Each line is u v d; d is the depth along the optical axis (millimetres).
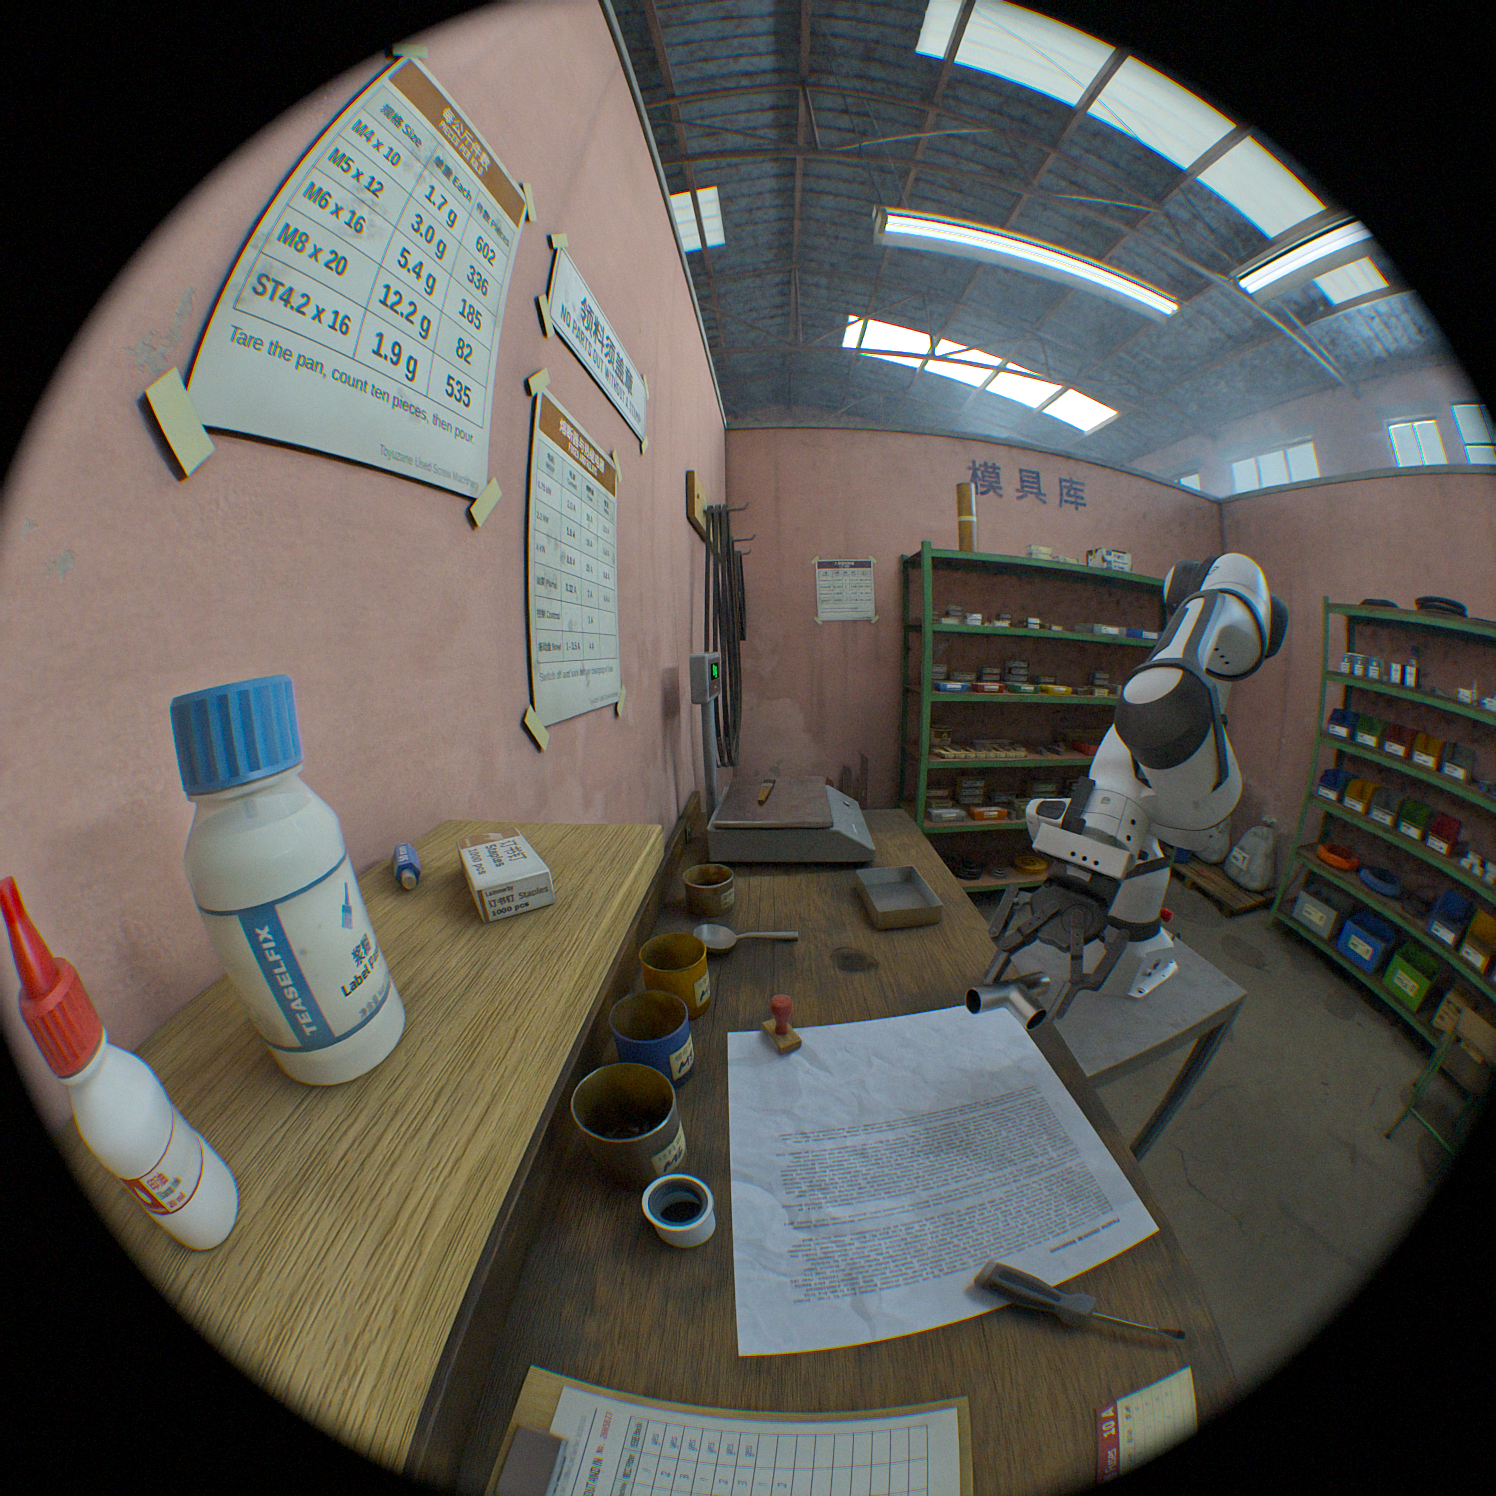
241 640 123
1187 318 2405
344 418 149
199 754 59
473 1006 123
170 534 73
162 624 80
